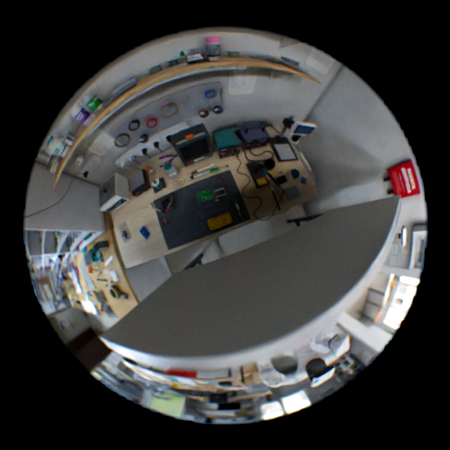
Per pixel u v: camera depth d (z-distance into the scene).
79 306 0.614
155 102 0.318
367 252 0.126
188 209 0.656
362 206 0.361
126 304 0.636
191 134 0.448
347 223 0.315
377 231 0.141
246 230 1.404
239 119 0.673
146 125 0.404
